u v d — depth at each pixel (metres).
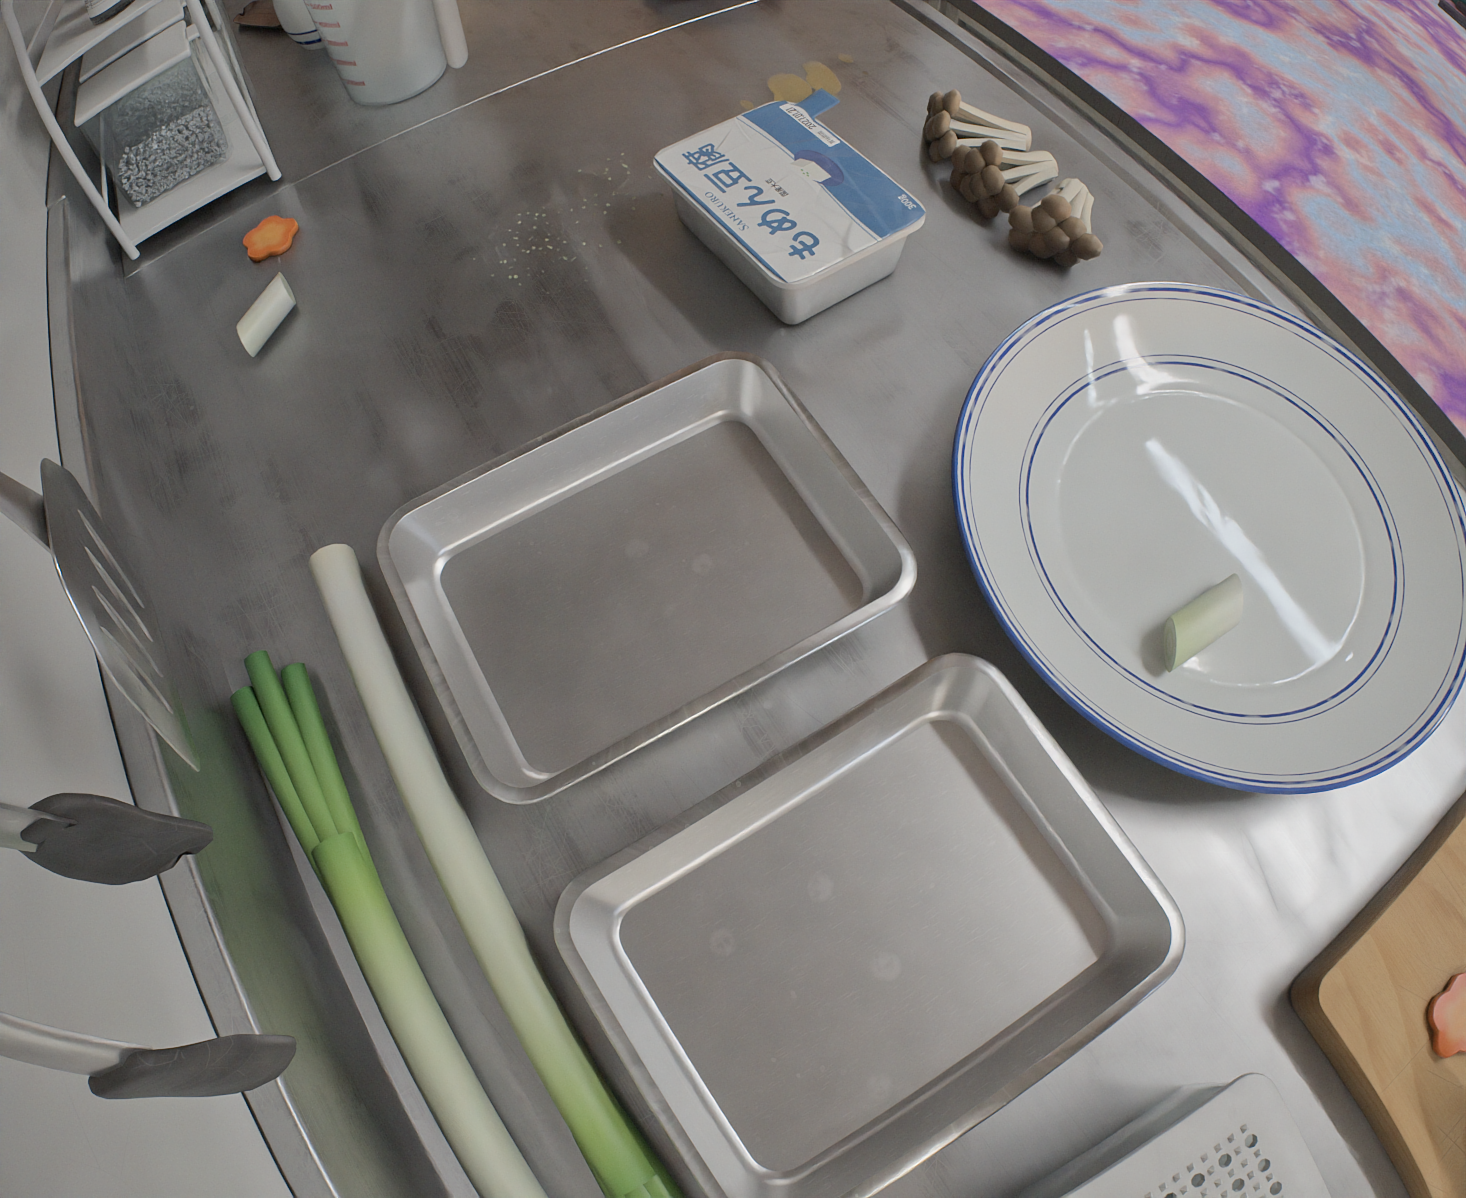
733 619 0.412
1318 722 0.365
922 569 0.421
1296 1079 0.319
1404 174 0.591
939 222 0.515
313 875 0.368
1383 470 0.416
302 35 0.608
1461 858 0.329
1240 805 0.370
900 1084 0.329
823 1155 0.318
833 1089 0.329
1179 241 0.508
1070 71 0.629
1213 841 0.364
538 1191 0.304
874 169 0.468
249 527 0.441
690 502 0.438
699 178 0.468
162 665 0.239
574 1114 0.310
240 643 0.415
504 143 0.558
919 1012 0.341
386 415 0.467
